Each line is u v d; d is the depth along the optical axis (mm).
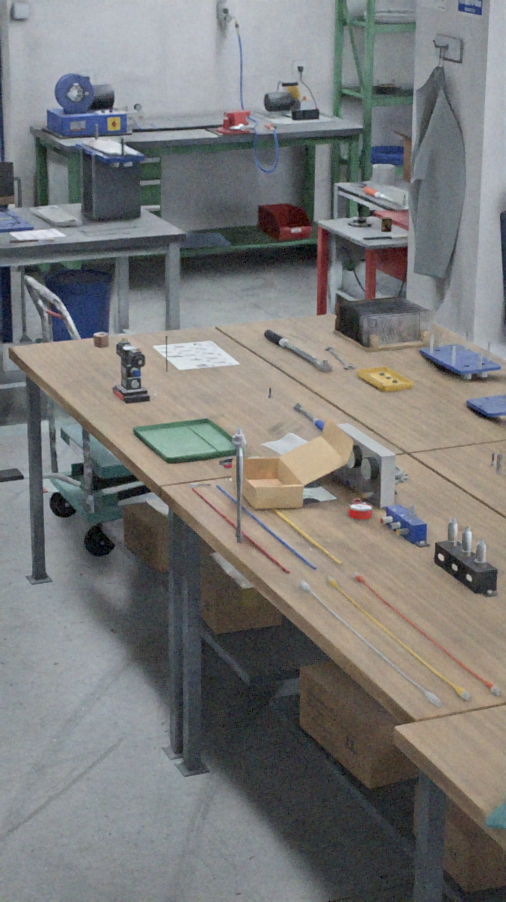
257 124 10951
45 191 10961
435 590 4489
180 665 5406
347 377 6154
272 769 5422
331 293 10708
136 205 8751
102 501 6918
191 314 10246
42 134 10668
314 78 11499
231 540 4784
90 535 6891
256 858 4964
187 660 5283
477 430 5641
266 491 4964
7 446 8125
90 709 5773
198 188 11427
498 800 3543
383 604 4408
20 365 6348
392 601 4425
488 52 7086
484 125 7175
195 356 6373
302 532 4819
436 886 3908
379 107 11728
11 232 8427
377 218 8426
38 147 10864
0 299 9133
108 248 8361
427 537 4813
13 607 6500
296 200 11704
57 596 6593
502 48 7103
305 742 5216
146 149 10495
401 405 5871
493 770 3653
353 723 4953
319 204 11774
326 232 8358
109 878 4866
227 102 11329
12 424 8413
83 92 10511
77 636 6278
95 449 6991
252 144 10732
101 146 8735
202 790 5304
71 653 6152
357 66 11219
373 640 4218
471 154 7290
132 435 5574
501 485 5186
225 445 5480
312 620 4319
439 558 4621
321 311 8470
